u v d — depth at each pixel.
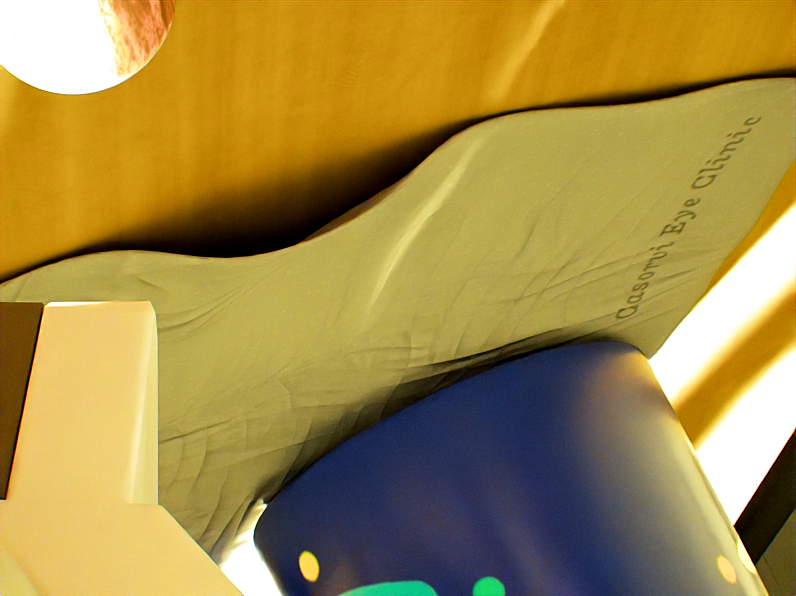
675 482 0.393
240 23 0.272
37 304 0.101
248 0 0.268
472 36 0.298
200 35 0.271
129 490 0.090
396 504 0.383
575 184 0.347
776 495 3.564
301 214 0.323
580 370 0.394
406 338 0.376
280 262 0.324
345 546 0.387
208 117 0.288
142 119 0.282
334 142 0.308
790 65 0.346
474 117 0.319
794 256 0.421
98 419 0.094
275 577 0.407
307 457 0.405
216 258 0.305
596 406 0.391
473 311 0.377
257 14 0.272
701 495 0.398
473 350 0.391
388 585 0.382
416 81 0.303
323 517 0.390
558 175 0.343
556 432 0.385
